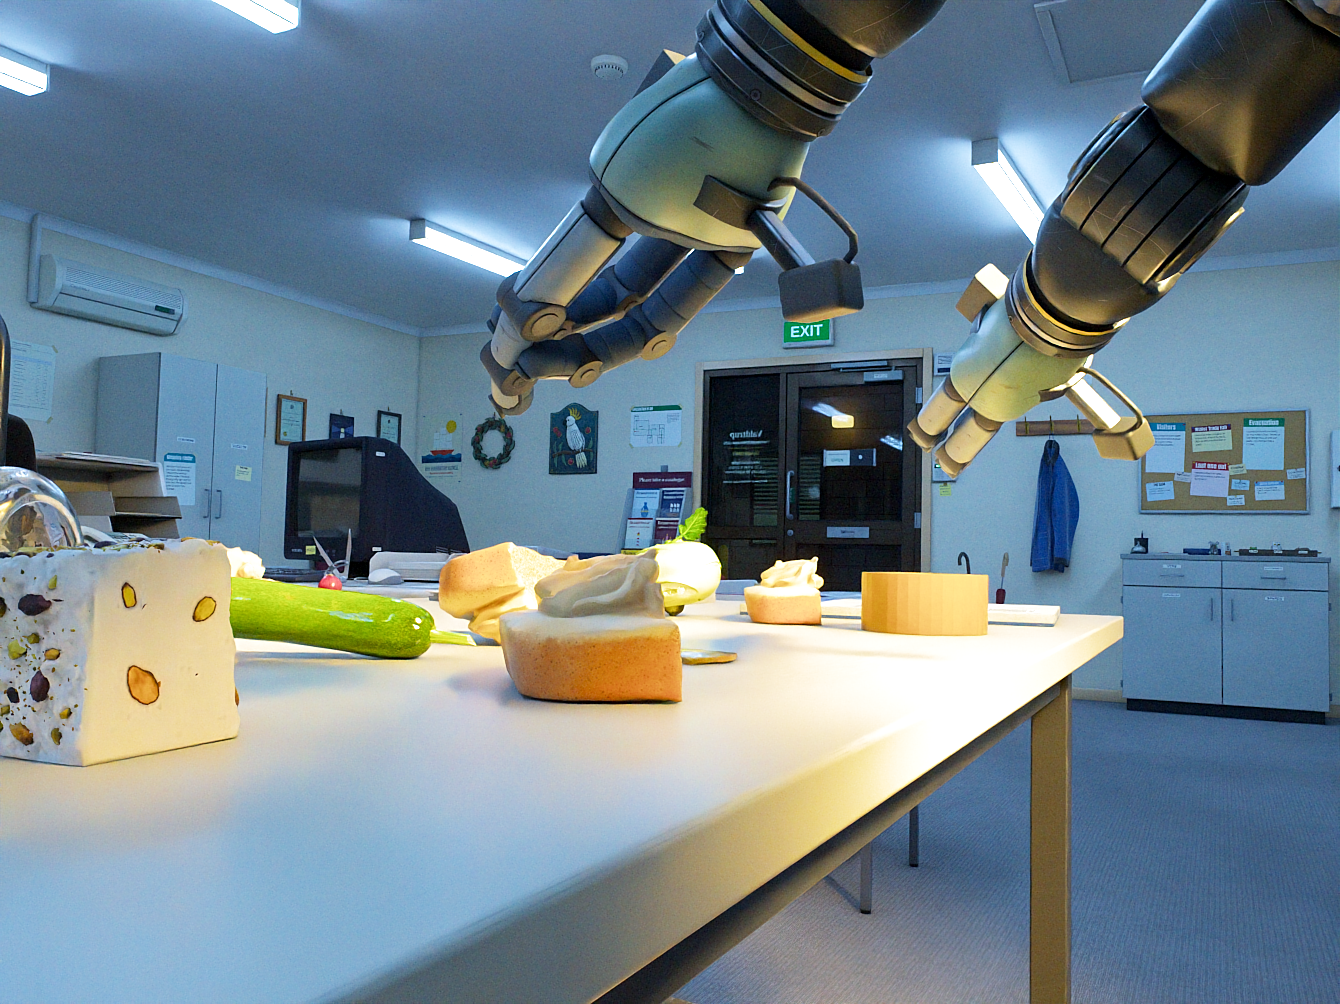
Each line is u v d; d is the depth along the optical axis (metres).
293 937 0.157
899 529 7.174
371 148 4.965
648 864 0.213
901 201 5.537
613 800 0.250
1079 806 3.649
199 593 0.308
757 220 0.391
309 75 4.215
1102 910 2.546
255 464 6.757
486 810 0.238
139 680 0.289
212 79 4.269
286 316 7.680
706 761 0.301
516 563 0.645
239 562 0.945
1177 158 0.447
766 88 0.362
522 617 0.431
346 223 6.109
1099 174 0.457
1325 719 5.960
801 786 0.292
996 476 6.915
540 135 4.769
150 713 0.293
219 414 6.514
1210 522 6.376
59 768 0.273
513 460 8.495
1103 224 0.467
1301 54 0.389
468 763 0.290
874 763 0.353
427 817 0.230
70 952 0.149
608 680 0.409
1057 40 3.785
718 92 0.370
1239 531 6.309
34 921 0.161
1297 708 5.759
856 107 4.404
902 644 0.753
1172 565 6.056
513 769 0.284
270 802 0.241
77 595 0.276
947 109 4.404
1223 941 2.353
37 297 5.998
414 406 8.902
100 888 0.178
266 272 7.226
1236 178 0.445
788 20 0.353
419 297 7.842
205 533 6.422
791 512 7.502
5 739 0.286
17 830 0.213
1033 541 6.670
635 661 0.410
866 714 0.401
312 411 7.899
